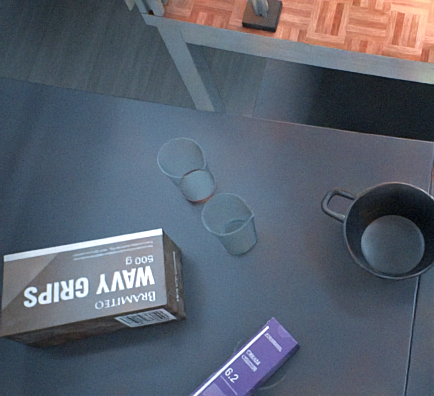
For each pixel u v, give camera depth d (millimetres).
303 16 1056
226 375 678
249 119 833
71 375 712
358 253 732
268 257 761
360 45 1036
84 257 683
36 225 777
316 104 1641
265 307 738
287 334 693
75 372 713
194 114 835
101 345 723
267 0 1053
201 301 741
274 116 1628
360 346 721
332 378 708
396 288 746
